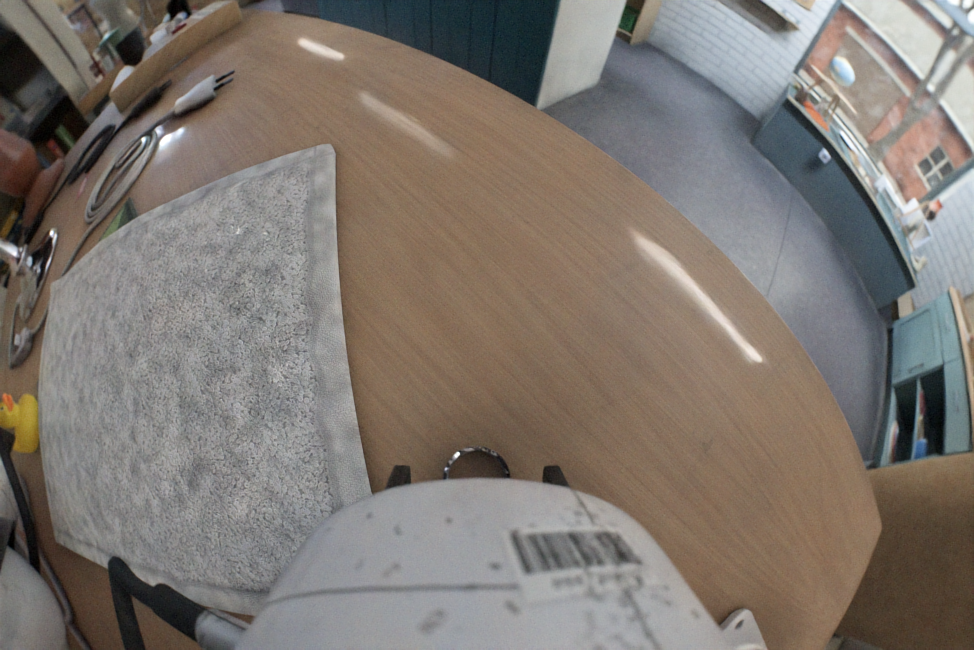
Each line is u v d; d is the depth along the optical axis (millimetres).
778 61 1154
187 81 184
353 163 137
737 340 117
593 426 103
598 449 100
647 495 95
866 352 1040
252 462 87
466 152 142
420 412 102
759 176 1372
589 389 107
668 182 1238
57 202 136
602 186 140
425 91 159
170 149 144
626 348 113
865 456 822
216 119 153
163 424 87
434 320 113
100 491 67
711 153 1371
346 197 129
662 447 101
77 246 111
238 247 114
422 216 127
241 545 77
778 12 762
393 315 112
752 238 1182
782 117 1170
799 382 112
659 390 108
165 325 99
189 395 92
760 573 81
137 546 64
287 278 110
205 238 115
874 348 1058
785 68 1146
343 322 110
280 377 98
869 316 1137
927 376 544
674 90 1591
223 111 156
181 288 104
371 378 104
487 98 159
